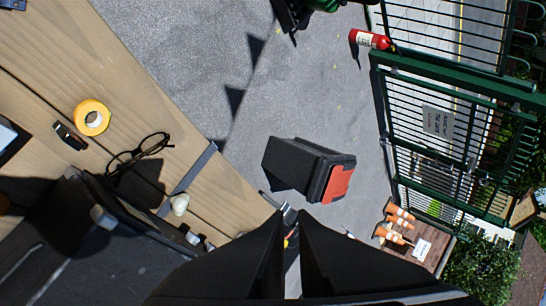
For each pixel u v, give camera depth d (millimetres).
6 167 371
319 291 68
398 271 62
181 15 1310
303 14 1763
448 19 4562
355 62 2654
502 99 2236
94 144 468
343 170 1849
